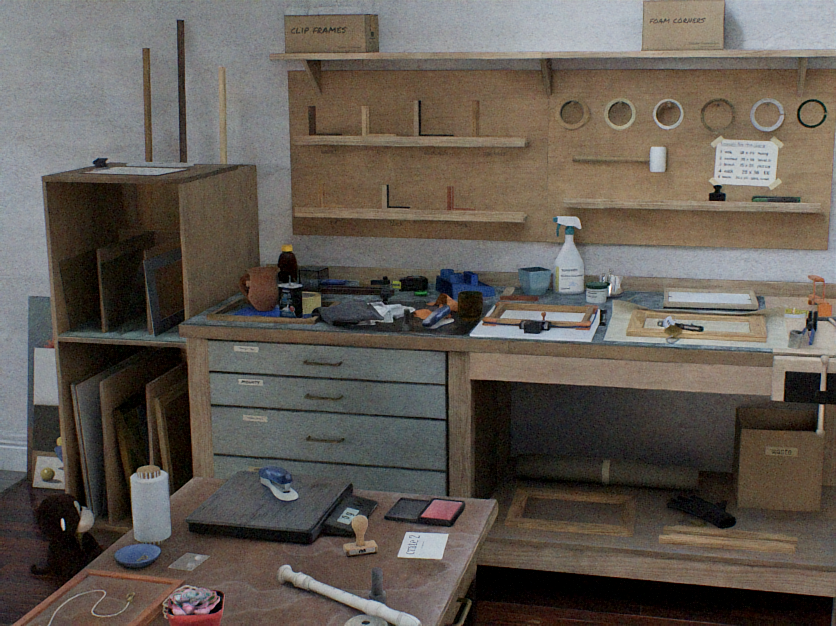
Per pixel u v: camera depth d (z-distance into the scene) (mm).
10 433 5021
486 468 4240
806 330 3576
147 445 4397
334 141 4347
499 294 4222
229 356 3824
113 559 2317
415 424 3726
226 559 2313
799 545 3689
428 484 3759
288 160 4497
